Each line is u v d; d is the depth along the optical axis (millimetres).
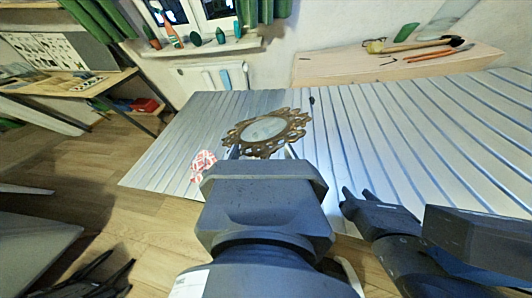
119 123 2216
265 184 90
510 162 374
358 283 648
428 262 174
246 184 91
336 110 577
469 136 424
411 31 824
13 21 1503
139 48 1367
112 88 1349
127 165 1612
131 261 989
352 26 920
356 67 801
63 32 1389
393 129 475
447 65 691
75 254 1120
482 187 349
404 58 749
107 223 1220
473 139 424
